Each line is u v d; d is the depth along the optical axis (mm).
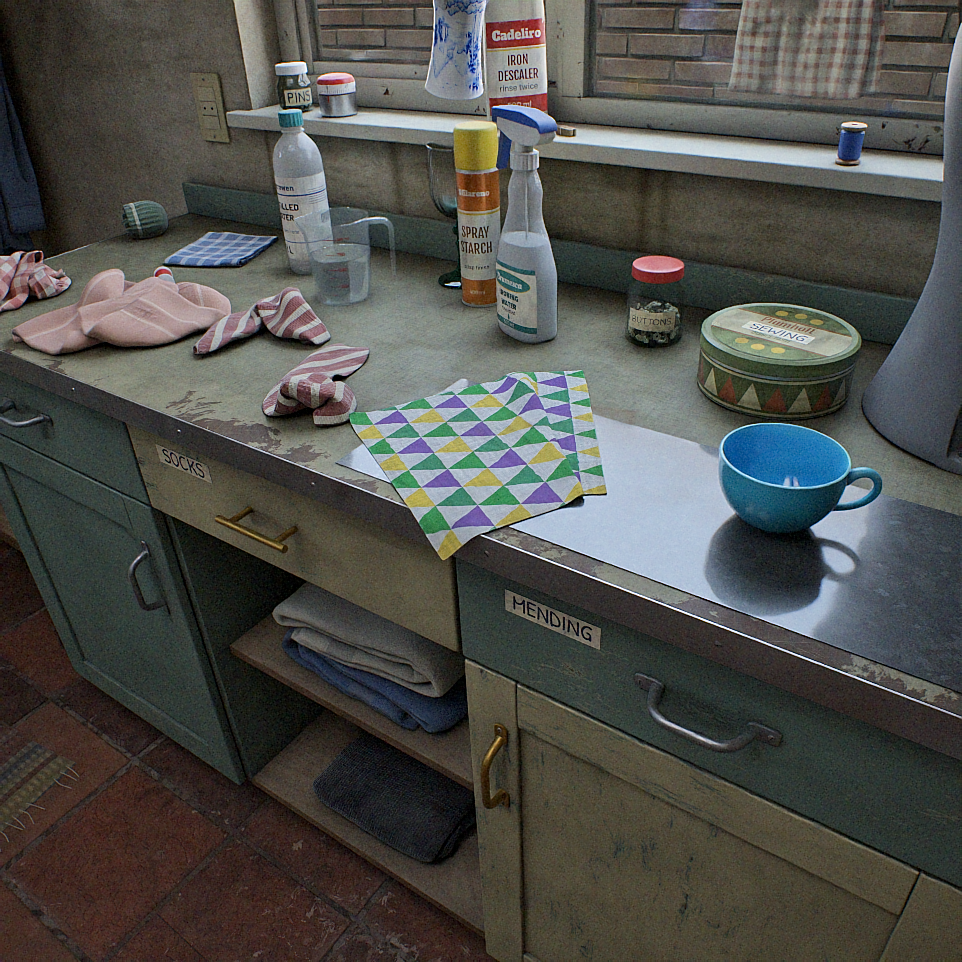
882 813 639
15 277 1258
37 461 1281
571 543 701
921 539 685
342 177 1407
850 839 676
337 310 1172
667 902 880
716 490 758
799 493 640
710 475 779
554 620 753
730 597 636
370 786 1374
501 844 1013
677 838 816
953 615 608
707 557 678
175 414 930
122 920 1360
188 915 1365
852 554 673
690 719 713
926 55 2157
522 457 810
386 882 1405
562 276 1223
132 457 1084
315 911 1364
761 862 761
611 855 898
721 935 853
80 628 1575
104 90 1658
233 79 1442
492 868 1058
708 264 1092
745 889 794
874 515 715
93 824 1517
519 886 1040
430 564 821
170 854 1461
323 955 1303
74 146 1809
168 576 1200
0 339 1142
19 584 2117
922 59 2166
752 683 653
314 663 1245
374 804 1351
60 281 1302
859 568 658
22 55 1760
